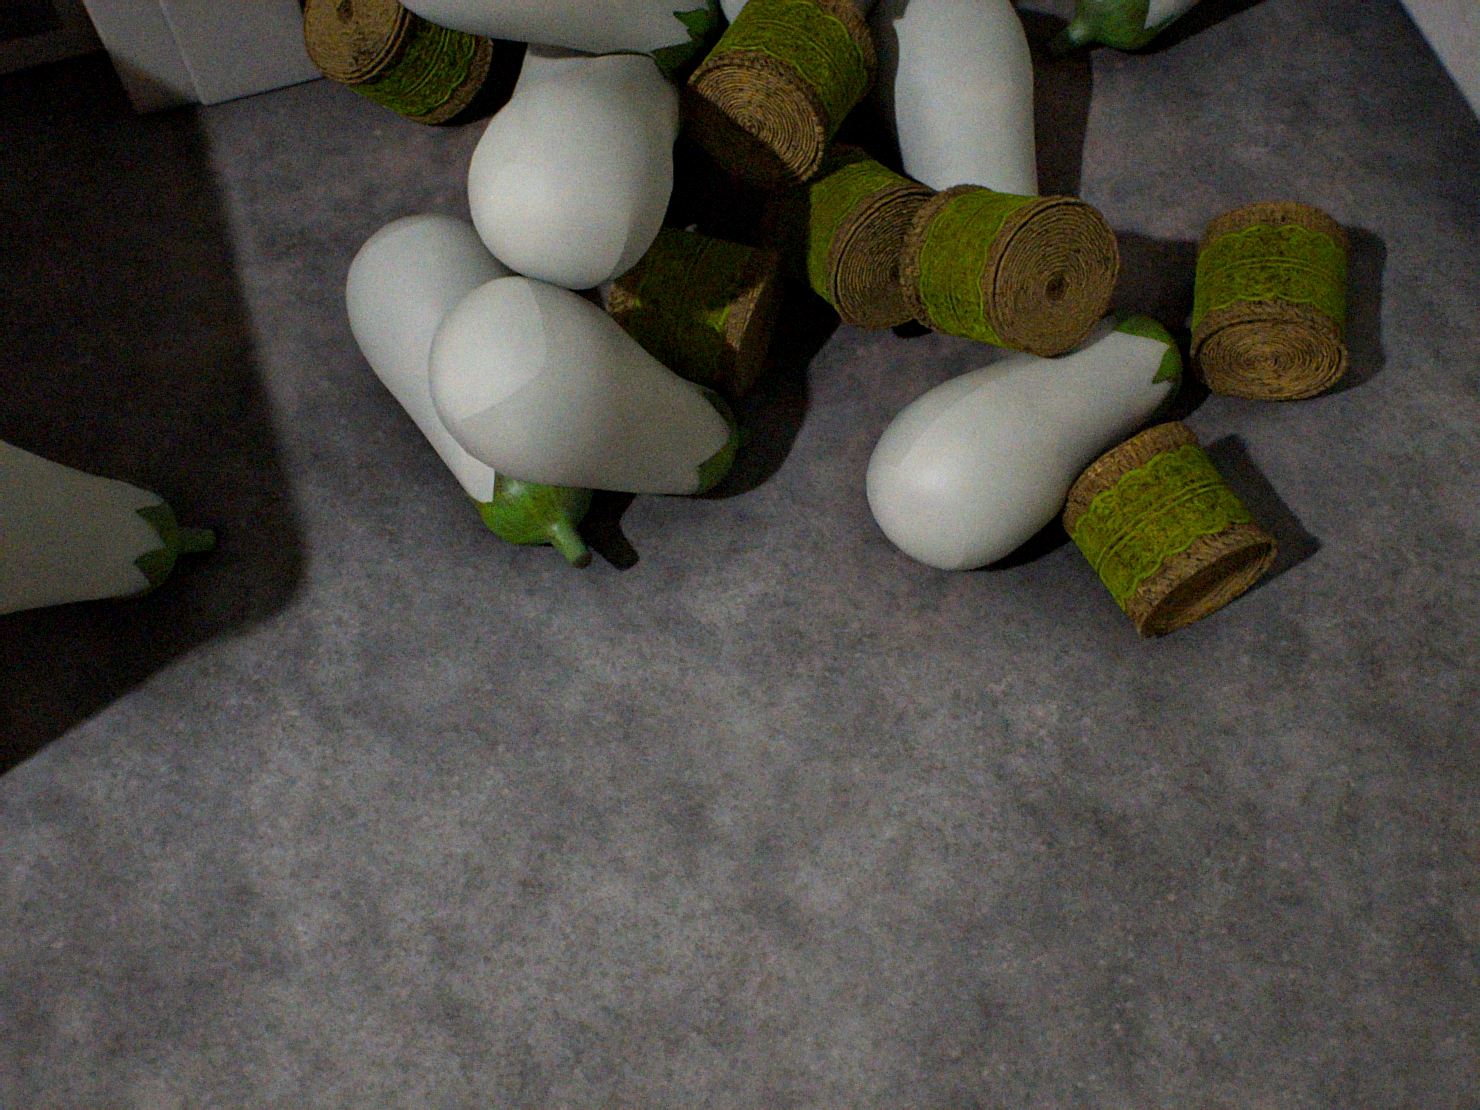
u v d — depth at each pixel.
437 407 0.668
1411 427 0.800
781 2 0.769
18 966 0.698
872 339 0.826
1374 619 0.757
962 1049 0.678
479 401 0.650
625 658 0.754
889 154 0.875
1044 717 0.739
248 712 0.745
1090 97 0.889
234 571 0.775
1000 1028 0.682
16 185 0.873
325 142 0.883
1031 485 0.718
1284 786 0.724
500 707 0.745
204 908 0.707
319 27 0.838
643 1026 0.684
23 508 0.655
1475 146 0.872
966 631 0.757
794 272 0.805
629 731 0.739
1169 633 0.756
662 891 0.708
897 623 0.760
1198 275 0.801
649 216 0.669
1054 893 0.705
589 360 0.657
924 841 0.716
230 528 0.785
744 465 0.796
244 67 0.877
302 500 0.791
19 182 0.874
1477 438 0.797
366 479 0.795
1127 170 0.868
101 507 0.705
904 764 0.731
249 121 0.890
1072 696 0.743
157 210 0.865
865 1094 0.671
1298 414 0.804
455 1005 0.688
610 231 0.657
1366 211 0.855
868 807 0.723
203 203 0.867
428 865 0.714
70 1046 0.683
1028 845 0.714
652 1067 0.677
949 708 0.742
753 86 0.754
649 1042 0.681
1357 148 0.872
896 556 0.774
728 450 0.751
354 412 0.811
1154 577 0.710
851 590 0.767
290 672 0.753
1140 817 0.719
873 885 0.708
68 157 0.881
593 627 0.761
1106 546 0.726
